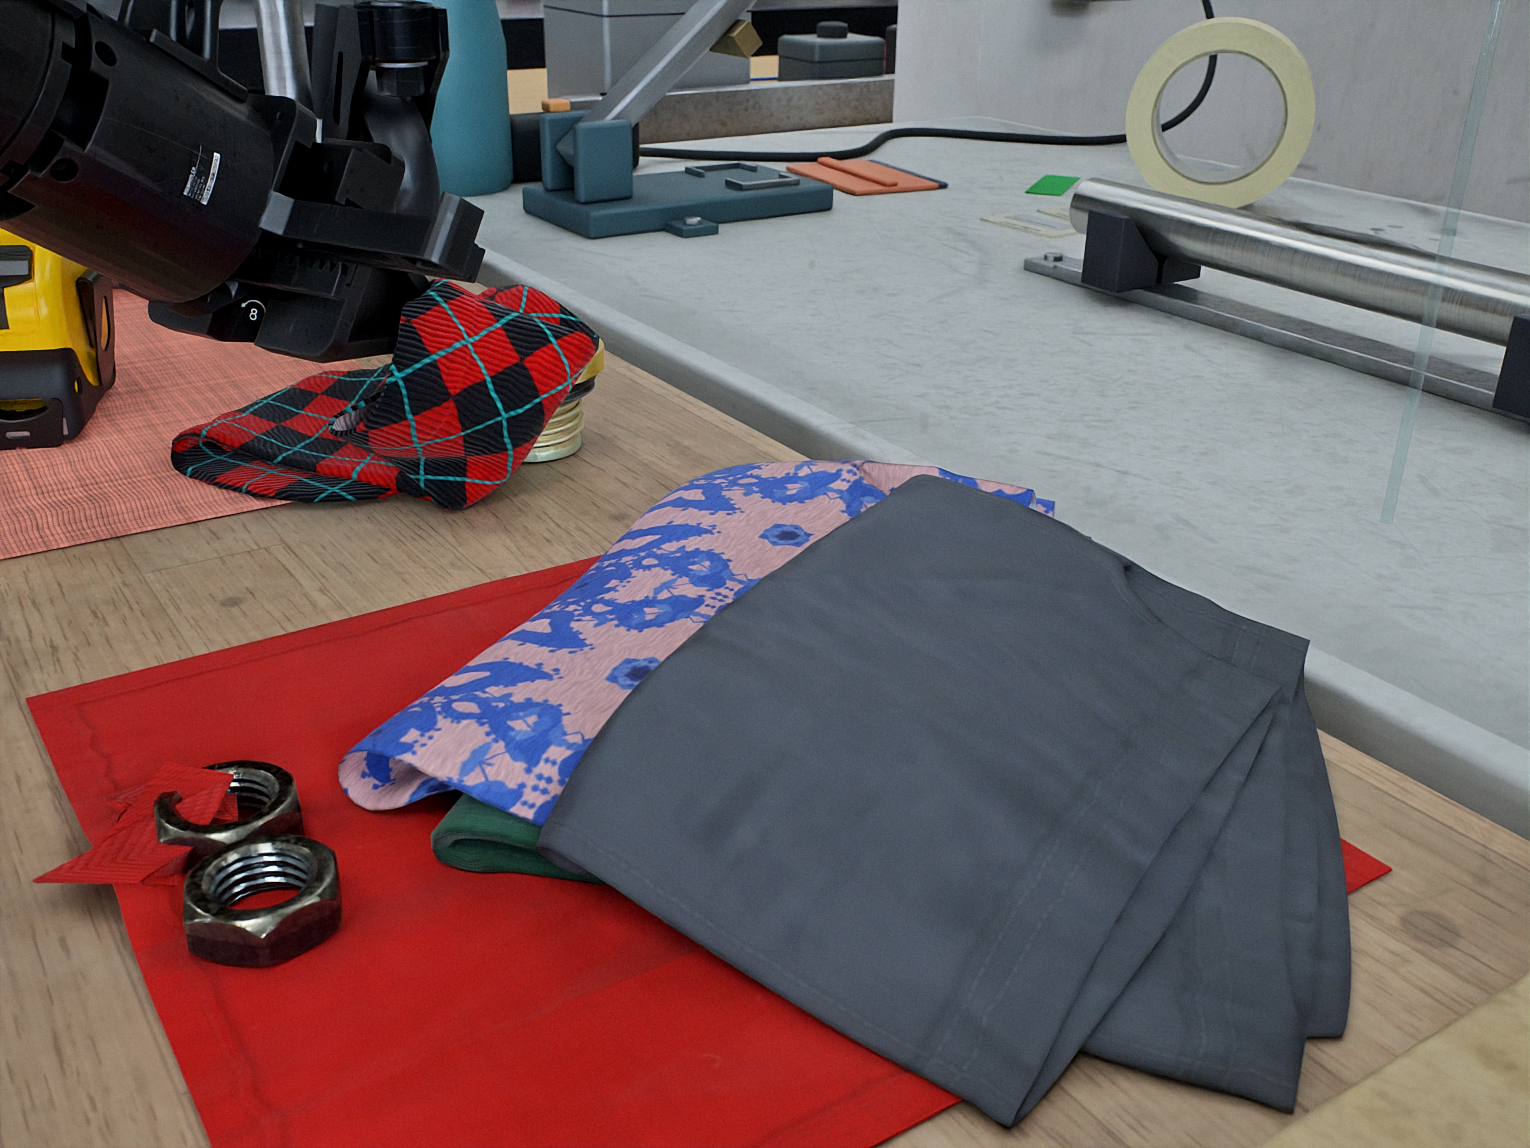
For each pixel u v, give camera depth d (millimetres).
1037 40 1339
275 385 577
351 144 399
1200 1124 243
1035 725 311
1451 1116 221
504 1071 249
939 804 282
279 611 405
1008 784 291
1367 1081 228
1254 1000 258
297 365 601
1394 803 329
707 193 870
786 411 567
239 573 426
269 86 679
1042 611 355
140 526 452
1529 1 1734
